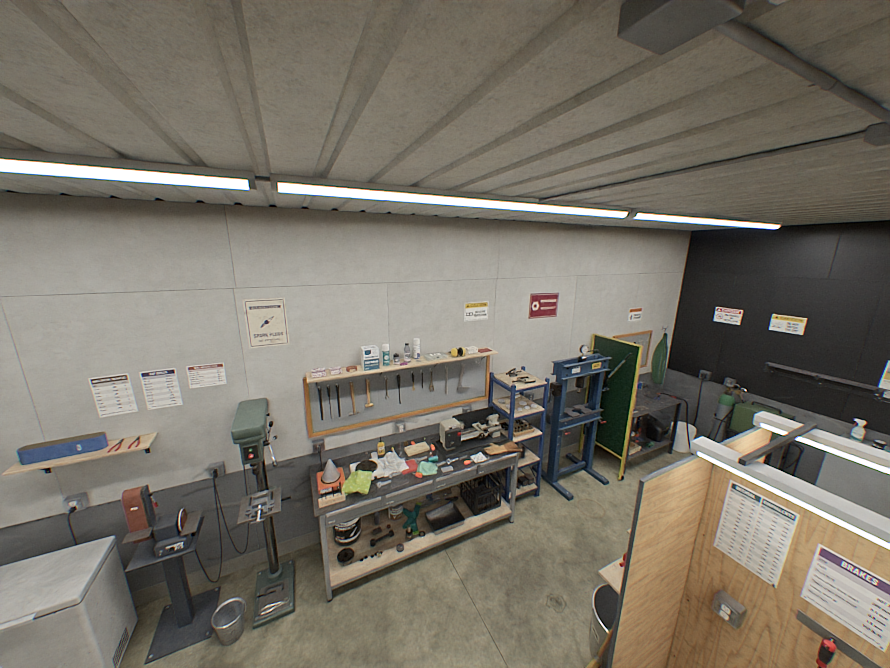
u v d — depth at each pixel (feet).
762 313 13.516
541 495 12.653
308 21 1.574
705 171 4.410
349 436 10.223
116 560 7.593
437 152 3.619
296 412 9.347
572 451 15.304
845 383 11.287
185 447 8.323
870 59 1.865
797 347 12.670
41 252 6.485
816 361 12.243
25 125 2.886
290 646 7.775
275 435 8.582
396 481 9.183
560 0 1.510
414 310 10.251
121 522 8.072
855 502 10.722
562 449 14.950
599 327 14.228
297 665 7.418
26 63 1.935
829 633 4.281
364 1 1.448
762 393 13.763
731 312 14.460
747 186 5.378
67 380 7.067
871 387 10.874
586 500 12.406
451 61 1.899
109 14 1.533
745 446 5.784
